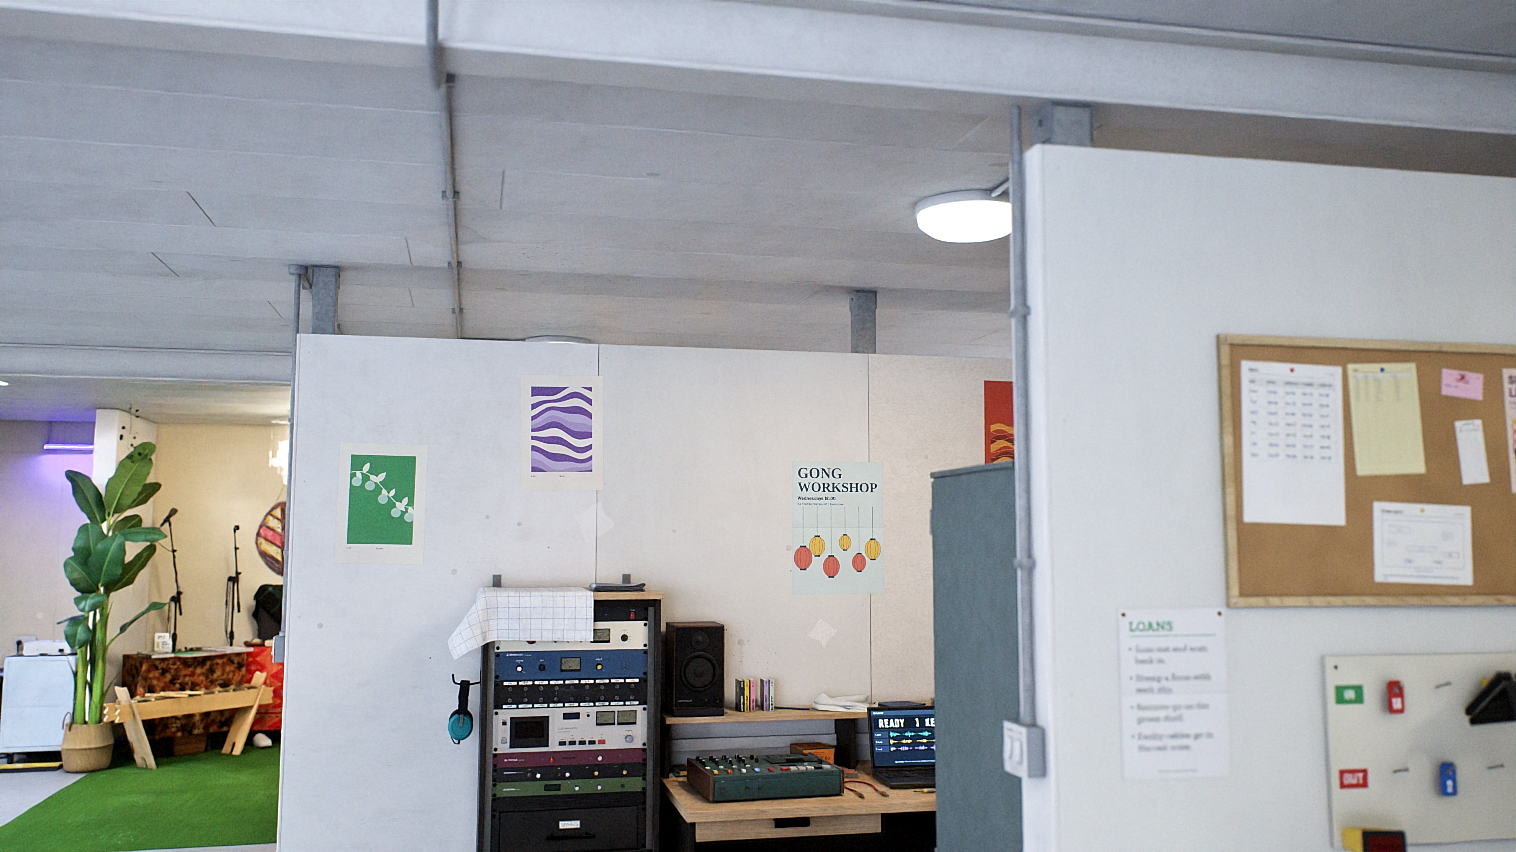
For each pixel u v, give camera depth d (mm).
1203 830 2216
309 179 3375
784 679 4615
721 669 4334
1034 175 2283
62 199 3583
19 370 6218
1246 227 2356
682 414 4629
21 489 10033
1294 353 2339
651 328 5722
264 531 10382
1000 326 5661
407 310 5284
